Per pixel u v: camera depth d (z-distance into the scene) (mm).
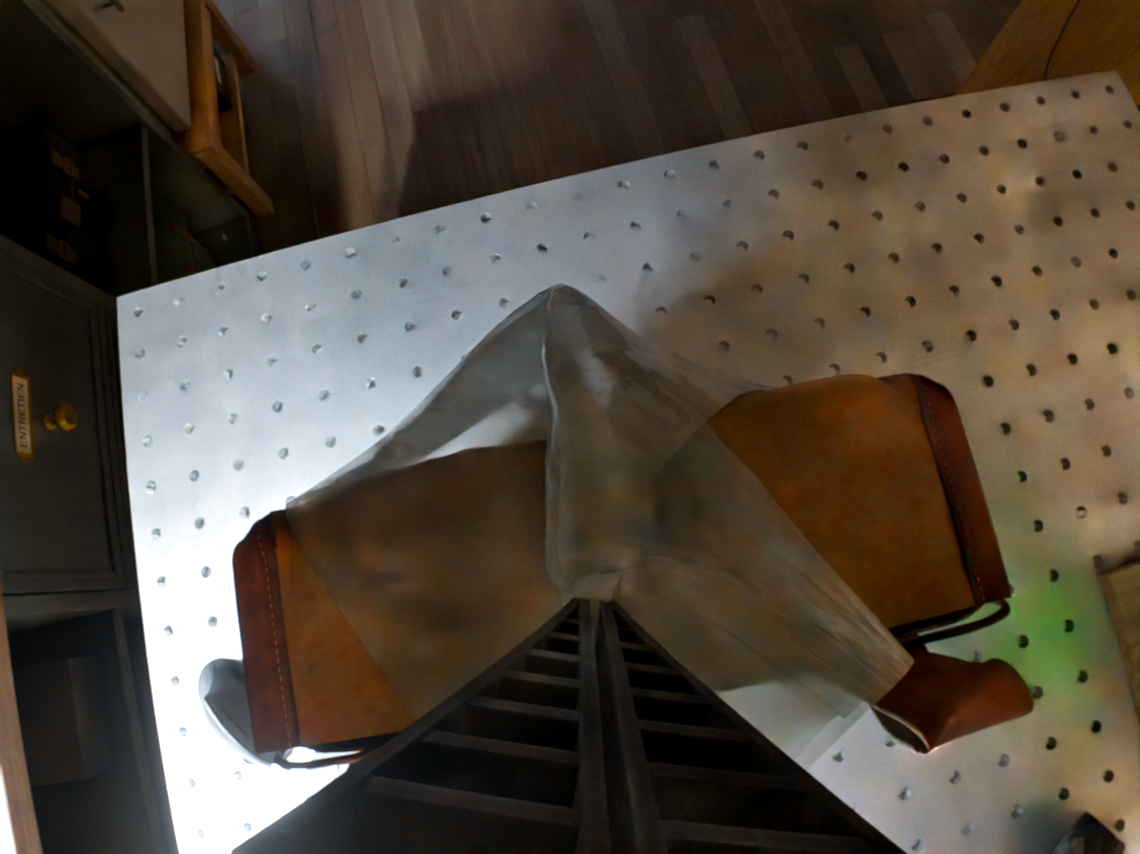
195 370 678
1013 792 548
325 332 679
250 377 673
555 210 694
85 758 675
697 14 1638
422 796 56
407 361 667
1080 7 1026
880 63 1580
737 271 669
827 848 55
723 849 55
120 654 745
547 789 67
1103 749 550
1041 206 668
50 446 714
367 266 692
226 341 683
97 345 845
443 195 1559
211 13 1463
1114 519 594
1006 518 602
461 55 1645
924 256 662
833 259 666
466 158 1578
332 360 672
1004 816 544
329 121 1625
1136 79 966
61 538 694
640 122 1574
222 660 609
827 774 563
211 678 581
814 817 64
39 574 644
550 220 692
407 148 1594
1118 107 690
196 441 661
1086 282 647
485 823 55
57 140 929
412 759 66
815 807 65
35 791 711
